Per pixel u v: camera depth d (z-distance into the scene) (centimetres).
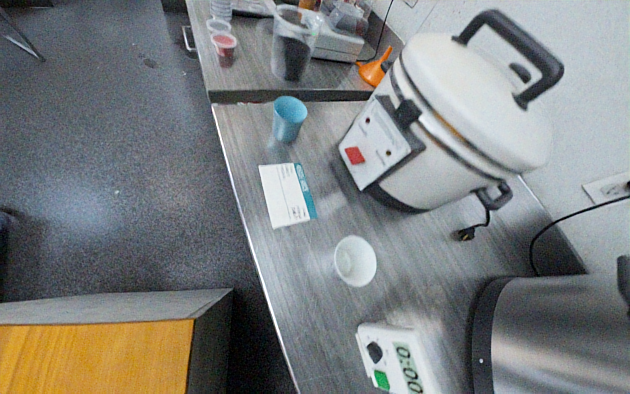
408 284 33.3
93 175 98.4
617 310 18.8
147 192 104.3
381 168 29.0
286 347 23.6
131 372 24.8
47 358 22.1
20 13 126.3
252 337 90.9
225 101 42.8
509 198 28.6
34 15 129.9
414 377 19.5
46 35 125.7
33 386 20.4
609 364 16.5
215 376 51.6
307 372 23.0
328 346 25.1
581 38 33.2
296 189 34.4
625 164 32.4
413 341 20.0
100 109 115.7
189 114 136.2
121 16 160.0
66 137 101.5
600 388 16.1
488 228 48.2
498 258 44.4
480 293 37.7
